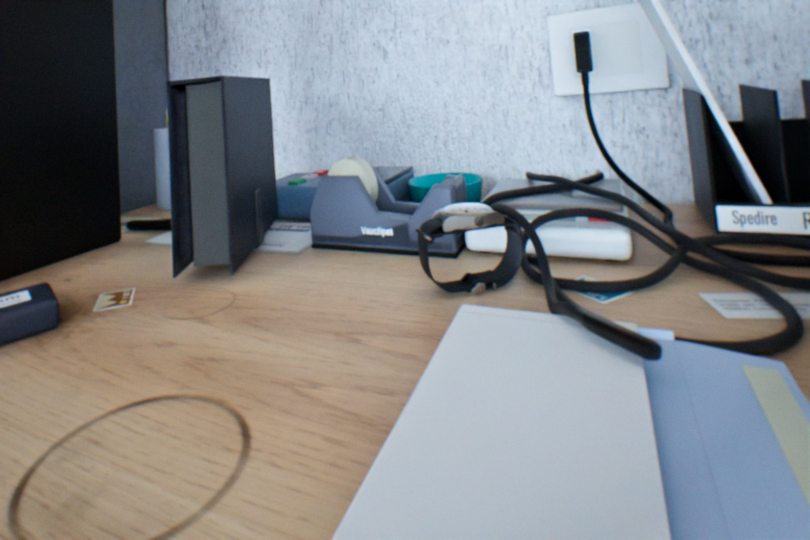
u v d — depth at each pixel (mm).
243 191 502
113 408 281
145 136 890
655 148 581
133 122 870
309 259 497
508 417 211
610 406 211
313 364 305
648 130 585
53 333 386
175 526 198
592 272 399
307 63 809
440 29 706
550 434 198
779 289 342
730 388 224
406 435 206
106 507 211
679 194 569
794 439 192
